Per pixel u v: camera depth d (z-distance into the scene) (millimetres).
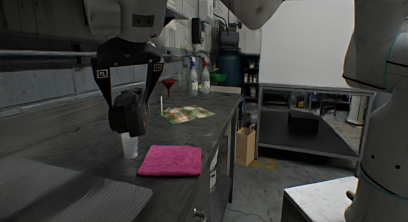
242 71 2973
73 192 433
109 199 414
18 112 631
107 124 862
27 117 633
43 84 695
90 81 889
